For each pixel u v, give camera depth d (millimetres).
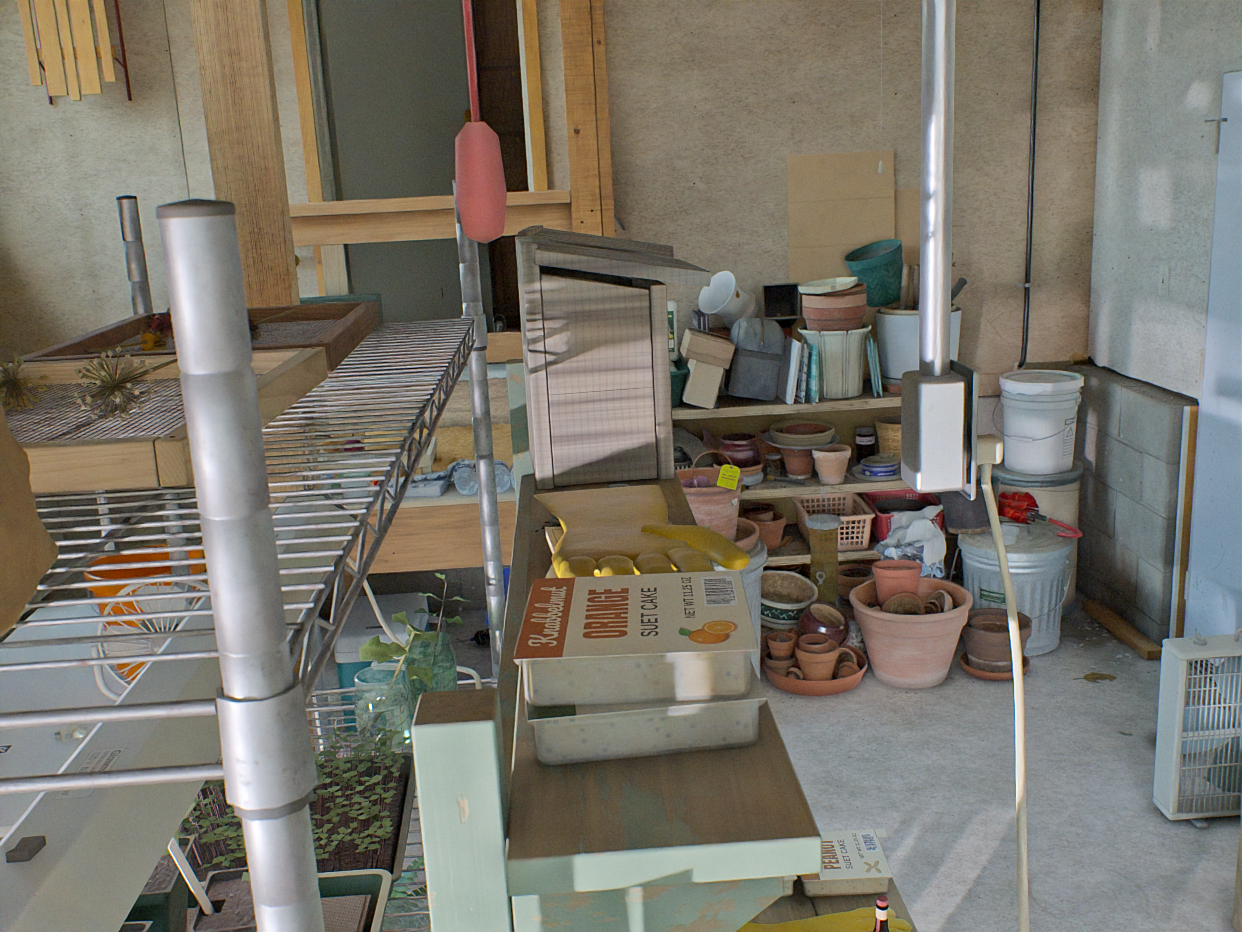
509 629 1064
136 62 4651
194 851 1268
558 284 1129
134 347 1353
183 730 890
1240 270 3928
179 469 749
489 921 570
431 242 5378
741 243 4951
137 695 925
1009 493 4792
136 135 4714
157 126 4711
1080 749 3795
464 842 559
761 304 5016
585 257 1107
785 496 4750
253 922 939
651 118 4812
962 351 5113
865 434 5034
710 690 625
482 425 1616
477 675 1699
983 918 2985
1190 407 4240
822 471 4751
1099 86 4885
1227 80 3936
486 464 1629
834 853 1737
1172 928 2912
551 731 623
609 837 558
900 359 4731
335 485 4105
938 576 4627
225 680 435
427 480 4006
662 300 1145
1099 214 4956
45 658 2981
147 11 4610
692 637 632
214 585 425
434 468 4297
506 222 3703
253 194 1595
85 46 4476
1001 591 4466
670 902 573
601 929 574
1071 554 4856
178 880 1007
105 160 4730
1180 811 3354
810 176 4893
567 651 622
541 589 716
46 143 4702
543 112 4783
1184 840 3275
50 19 4447
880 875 1678
